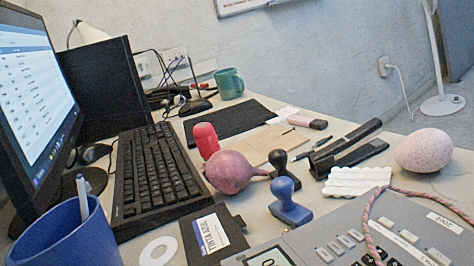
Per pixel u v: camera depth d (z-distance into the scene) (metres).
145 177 0.431
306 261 0.193
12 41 0.392
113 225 0.307
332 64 1.677
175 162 0.494
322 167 0.377
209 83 1.238
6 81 0.316
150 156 0.522
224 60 1.390
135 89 0.807
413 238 0.195
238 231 0.285
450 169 0.300
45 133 0.368
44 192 0.281
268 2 1.498
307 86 1.580
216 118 0.764
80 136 0.709
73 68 0.734
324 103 1.617
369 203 0.253
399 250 0.189
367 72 1.798
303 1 1.641
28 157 0.287
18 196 0.250
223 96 0.920
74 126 0.543
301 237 0.224
